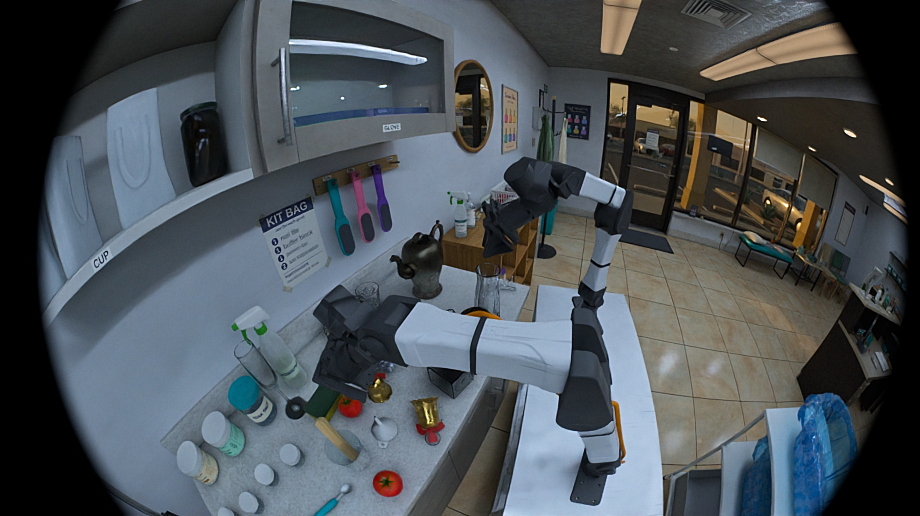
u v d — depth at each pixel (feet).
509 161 6.960
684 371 4.353
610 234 2.027
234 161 0.981
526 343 0.739
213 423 0.912
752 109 4.264
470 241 4.065
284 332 1.861
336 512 0.854
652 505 0.846
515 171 1.474
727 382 3.635
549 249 9.623
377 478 1.048
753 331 4.674
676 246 9.952
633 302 6.799
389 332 0.833
